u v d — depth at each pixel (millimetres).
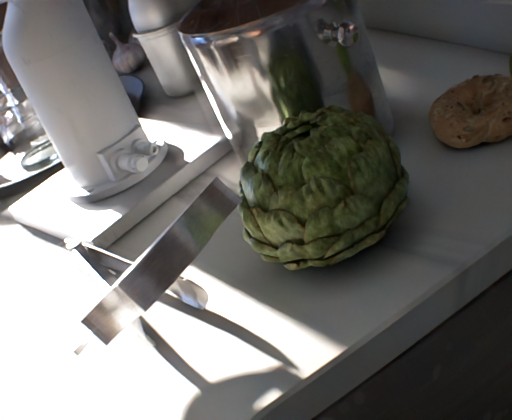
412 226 603
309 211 553
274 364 530
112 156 802
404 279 553
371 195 557
